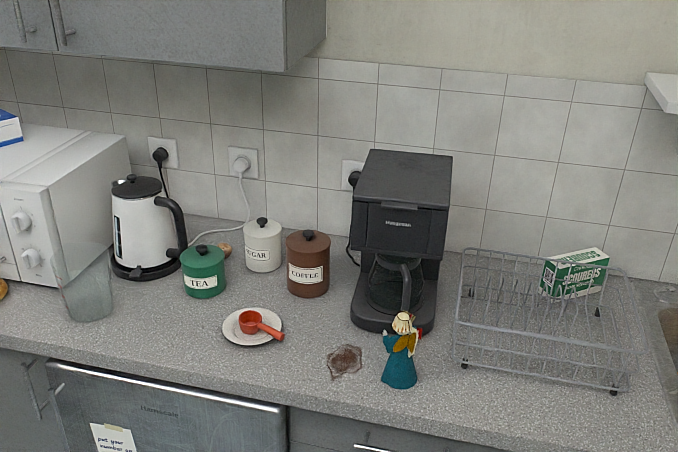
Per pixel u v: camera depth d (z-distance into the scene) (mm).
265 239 1508
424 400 1185
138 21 1219
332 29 1466
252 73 1560
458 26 1395
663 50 1317
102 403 1357
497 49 1398
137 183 1477
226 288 1493
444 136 1517
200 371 1241
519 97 1429
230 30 1182
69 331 1340
